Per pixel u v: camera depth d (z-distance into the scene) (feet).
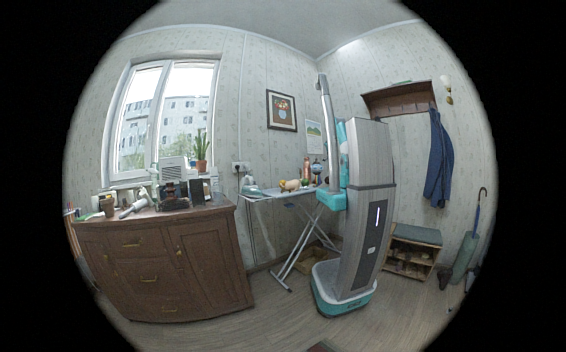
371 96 3.212
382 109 3.256
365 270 1.729
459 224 1.198
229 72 3.025
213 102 3.276
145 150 2.274
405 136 2.837
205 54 2.586
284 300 2.675
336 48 3.780
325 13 1.803
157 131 2.503
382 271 2.903
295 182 3.010
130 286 0.832
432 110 1.631
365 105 3.809
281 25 2.710
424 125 2.145
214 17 1.674
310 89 4.901
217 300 1.878
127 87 1.363
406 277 2.160
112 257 0.726
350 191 1.780
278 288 3.149
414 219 2.779
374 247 1.679
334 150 1.921
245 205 3.710
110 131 1.396
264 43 3.466
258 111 3.717
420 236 2.071
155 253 1.321
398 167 3.244
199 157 2.981
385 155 1.583
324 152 5.454
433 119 1.655
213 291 1.852
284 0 1.352
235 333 1.550
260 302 2.608
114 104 1.196
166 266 1.407
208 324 1.628
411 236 2.259
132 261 1.013
